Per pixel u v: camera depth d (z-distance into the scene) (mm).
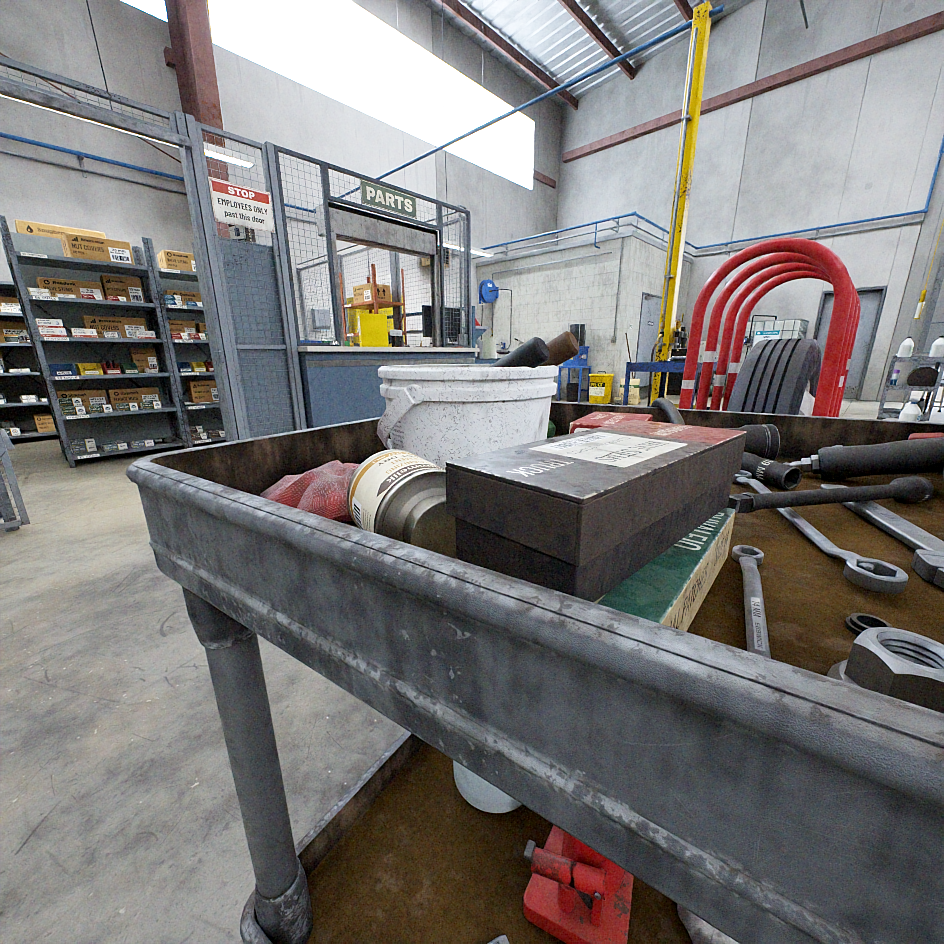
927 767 94
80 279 3896
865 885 112
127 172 5393
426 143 8477
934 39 6915
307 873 621
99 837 851
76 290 3715
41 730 1098
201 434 4466
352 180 7525
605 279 8049
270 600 269
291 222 6919
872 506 398
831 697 108
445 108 8578
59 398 3761
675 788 137
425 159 8529
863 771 101
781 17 8074
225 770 987
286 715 1137
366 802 710
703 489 258
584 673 146
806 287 8638
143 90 5360
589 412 756
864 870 111
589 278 8259
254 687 441
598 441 268
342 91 7062
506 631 155
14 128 4669
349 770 984
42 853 824
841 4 7523
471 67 8924
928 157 7211
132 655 1372
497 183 10083
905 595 269
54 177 4950
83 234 3896
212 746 1048
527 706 165
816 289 8539
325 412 3542
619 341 8113
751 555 306
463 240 4561
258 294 3103
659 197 10121
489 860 642
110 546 2173
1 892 764
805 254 1774
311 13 6515
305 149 6868
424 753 816
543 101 10708
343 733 1081
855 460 484
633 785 146
